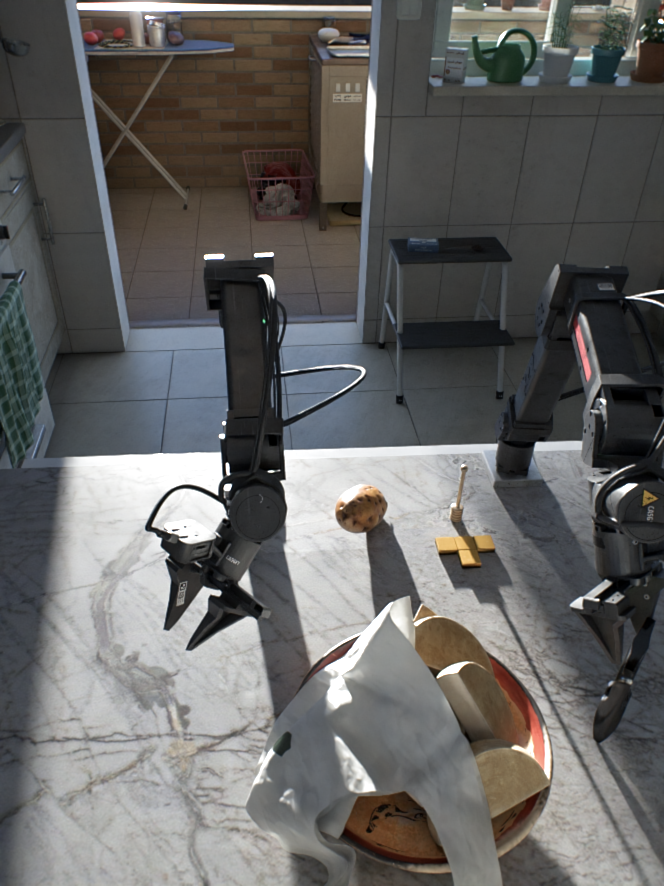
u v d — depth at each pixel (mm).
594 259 2970
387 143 2606
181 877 746
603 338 822
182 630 995
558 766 849
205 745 862
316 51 3822
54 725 879
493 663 903
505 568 1098
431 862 716
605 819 801
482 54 2462
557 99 2574
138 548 1118
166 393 2762
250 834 781
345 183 3974
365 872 753
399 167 2662
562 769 846
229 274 889
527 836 785
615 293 861
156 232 4059
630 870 759
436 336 2645
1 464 1938
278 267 3710
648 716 903
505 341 2625
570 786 830
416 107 2542
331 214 4243
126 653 964
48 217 2589
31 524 1155
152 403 2707
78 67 2394
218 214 4303
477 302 3035
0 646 969
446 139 2619
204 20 4125
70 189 2590
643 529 701
